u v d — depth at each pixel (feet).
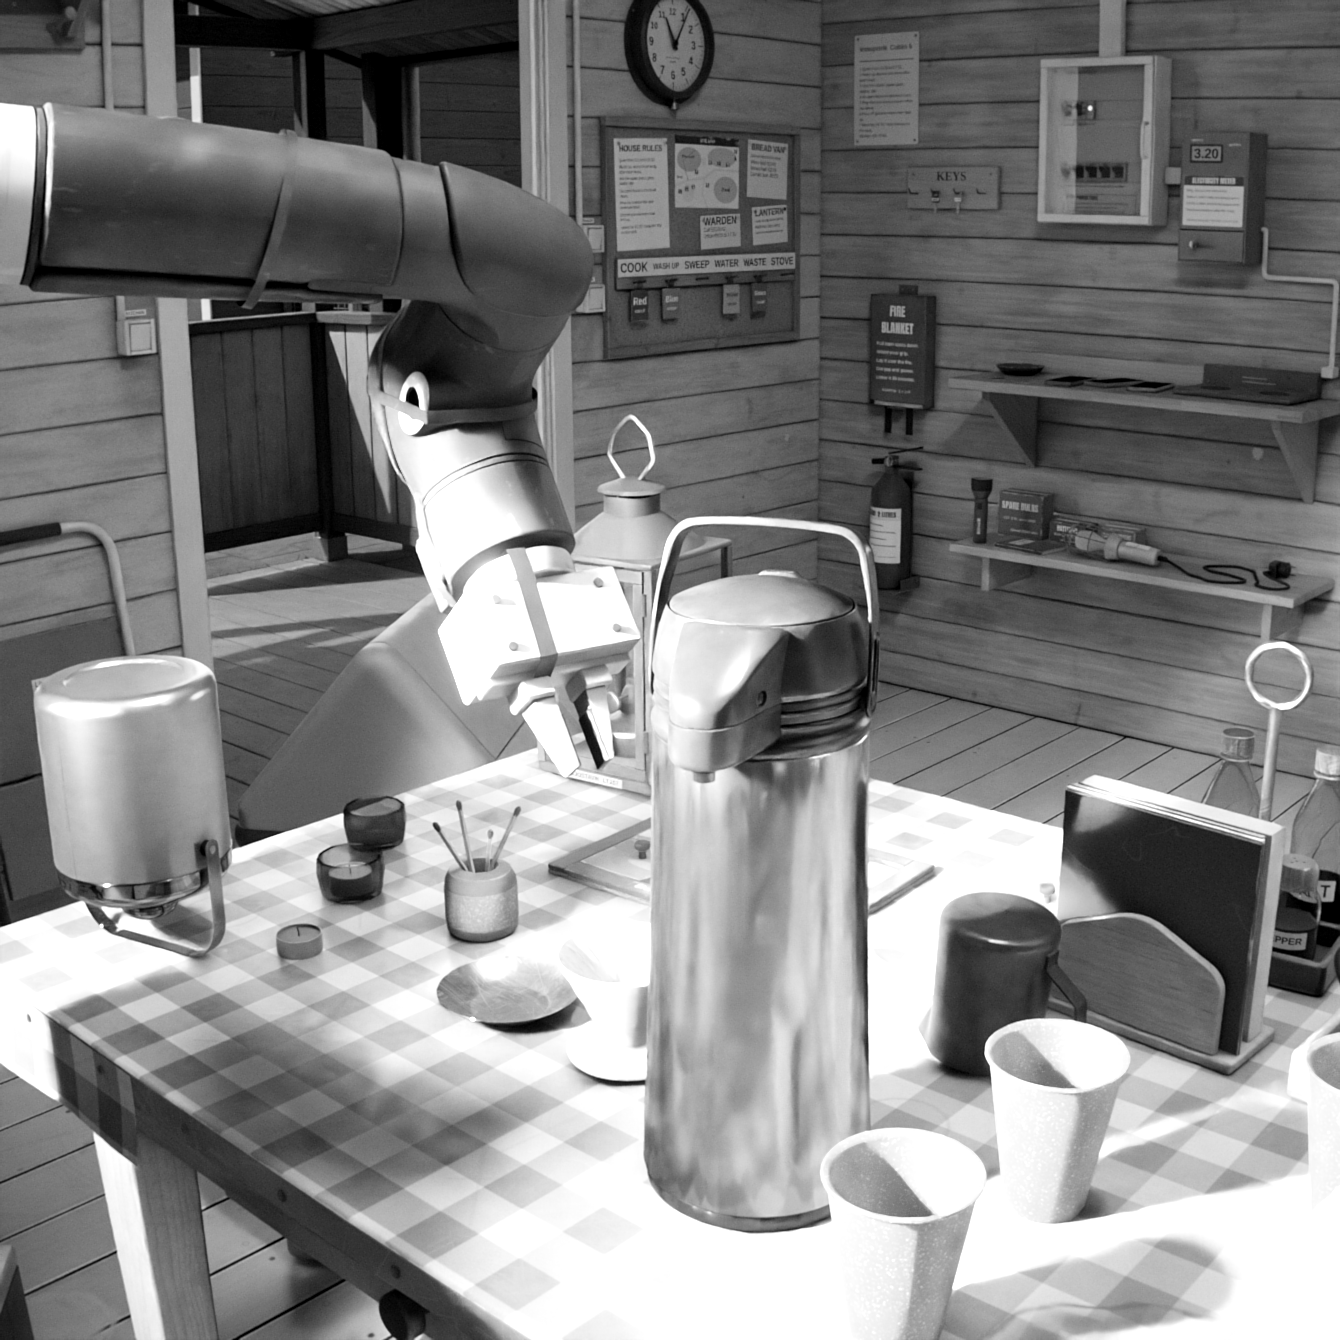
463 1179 3.257
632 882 4.645
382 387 3.187
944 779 12.753
